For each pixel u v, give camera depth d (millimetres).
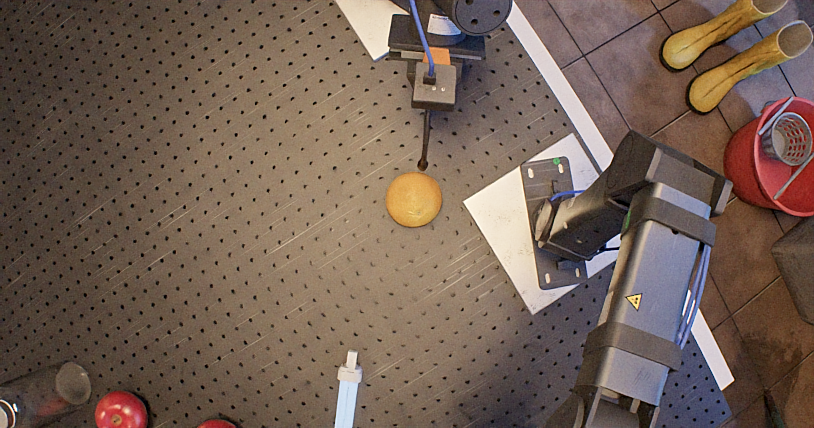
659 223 488
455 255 970
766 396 1760
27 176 975
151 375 963
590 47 1818
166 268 969
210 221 972
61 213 973
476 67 980
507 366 964
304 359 964
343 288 968
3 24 985
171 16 984
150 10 984
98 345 965
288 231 971
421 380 963
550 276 944
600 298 967
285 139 976
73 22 984
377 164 975
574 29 1820
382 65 980
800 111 1602
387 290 968
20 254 970
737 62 1684
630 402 462
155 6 984
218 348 965
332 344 965
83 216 972
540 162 950
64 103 979
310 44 981
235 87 979
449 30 653
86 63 981
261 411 962
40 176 975
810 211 1536
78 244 971
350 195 973
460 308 979
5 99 980
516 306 967
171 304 967
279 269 969
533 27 1819
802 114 1611
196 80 980
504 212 957
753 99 1813
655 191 493
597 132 979
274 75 980
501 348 965
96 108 979
